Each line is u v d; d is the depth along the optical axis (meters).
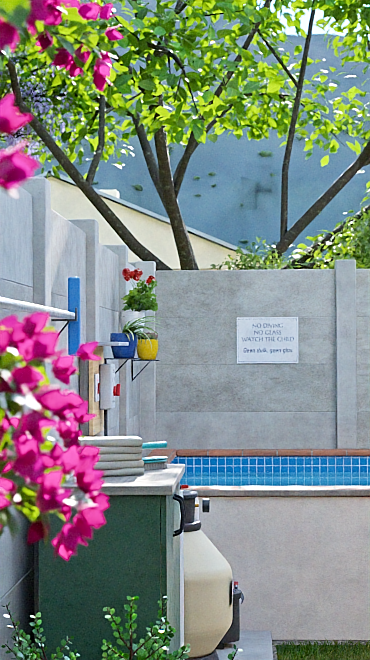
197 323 9.215
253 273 9.204
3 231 4.147
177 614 4.970
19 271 4.429
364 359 9.165
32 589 4.647
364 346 9.166
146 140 16.618
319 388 9.174
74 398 1.872
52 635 4.378
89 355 2.064
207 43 13.029
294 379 9.182
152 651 3.664
